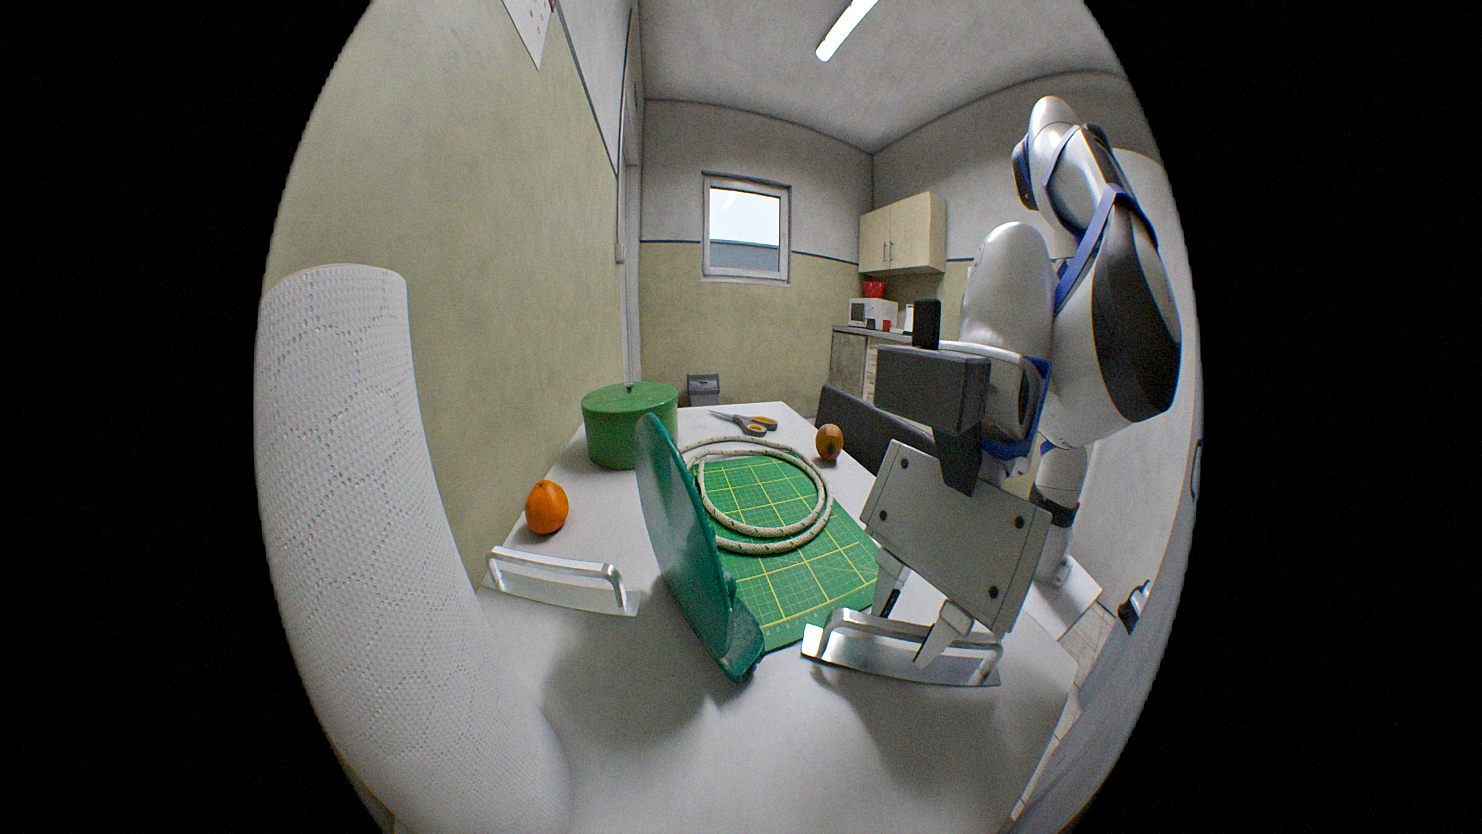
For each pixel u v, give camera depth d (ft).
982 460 0.437
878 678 0.511
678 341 8.297
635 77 4.230
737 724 0.461
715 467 1.478
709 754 0.404
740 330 8.705
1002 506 0.373
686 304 8.092
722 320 8.485
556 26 0.909
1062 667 0.272
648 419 0.520
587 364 2.414
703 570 0.460
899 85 4.611
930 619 0.617
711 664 0.588
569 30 1.087
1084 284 0.251
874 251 8.040
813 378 9.797
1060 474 0.883
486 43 0.446
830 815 0.280
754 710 0.487
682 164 7.023
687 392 8.004
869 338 7.673
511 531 0.908
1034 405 0.355
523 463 1.167
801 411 9.990
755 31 4.064
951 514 0.465
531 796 0.184
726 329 8.585
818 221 8.444
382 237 0.291
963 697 0.391
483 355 0.851
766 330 8.921
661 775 0.358
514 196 0.971
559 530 0.968
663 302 7.905
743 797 0.330
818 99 6.058
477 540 0.734
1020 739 0.220
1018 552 0.315
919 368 0.283
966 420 0.246
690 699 0.507
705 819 0.293
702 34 4.164
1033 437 0.346
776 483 1.339
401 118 0.227
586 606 0.692
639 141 5.949
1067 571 0.849
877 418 1.540
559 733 0.380
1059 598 0.765
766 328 8.905
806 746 0.408
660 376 8.408
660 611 0.719
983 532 0.391
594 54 1.691
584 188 2.063
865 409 1.654
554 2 0.767
